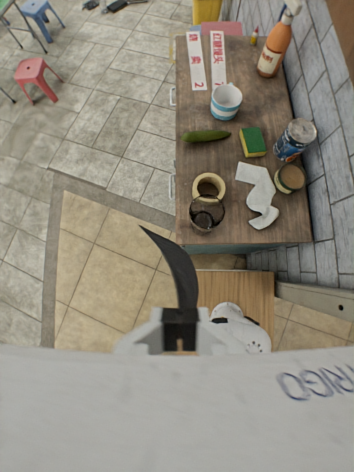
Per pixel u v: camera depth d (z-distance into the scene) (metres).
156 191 1.468
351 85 0.425
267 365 0.055
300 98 0.642
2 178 1.521
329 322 1.290
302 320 1.299
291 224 0.602
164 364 0.056
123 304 1.342
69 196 1.478
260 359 0.058
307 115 0.612
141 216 1.439
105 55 1.711
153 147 1.528
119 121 1.577
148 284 1.362
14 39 1.795
